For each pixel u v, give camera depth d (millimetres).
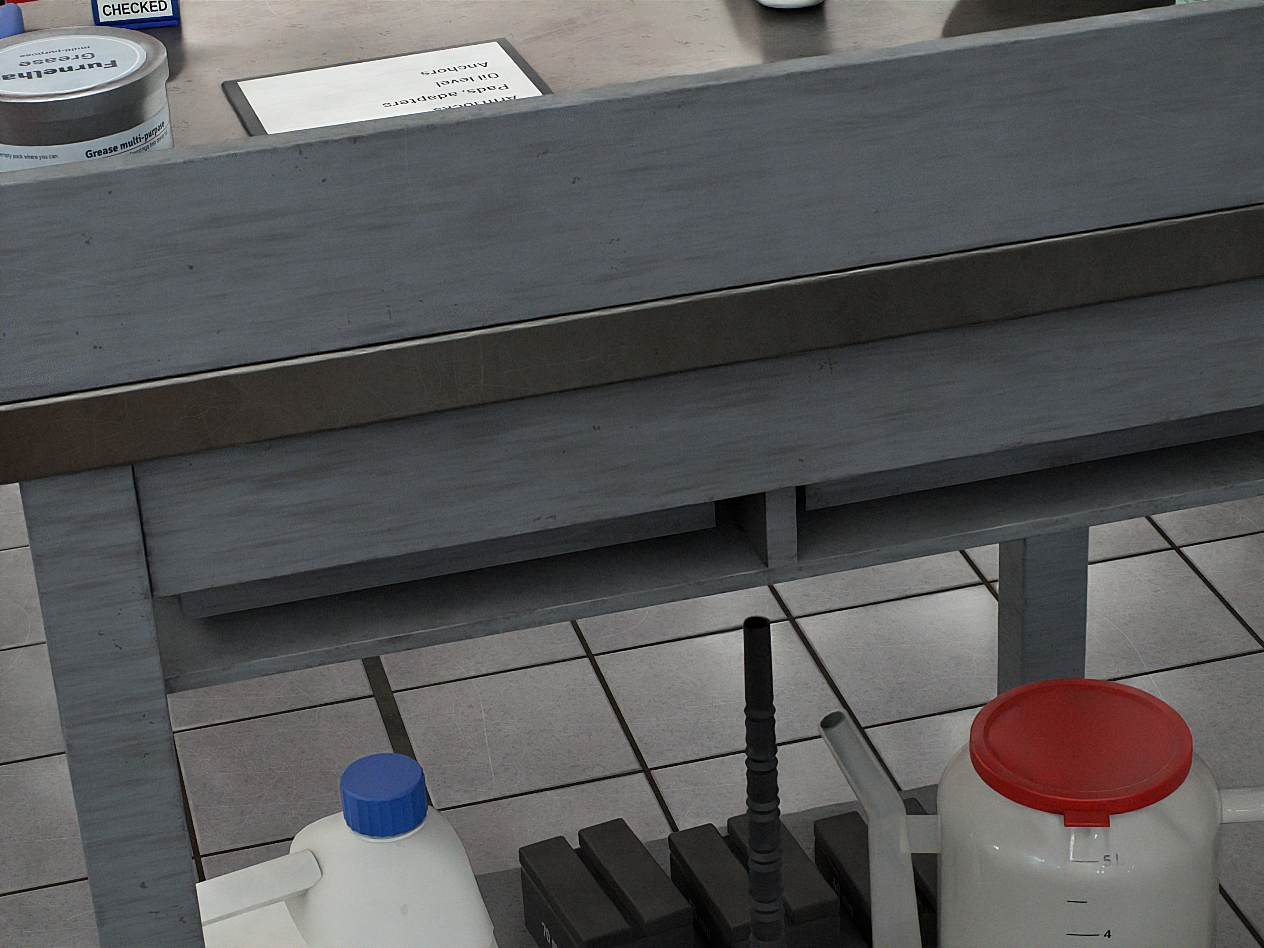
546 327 1261
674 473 1336
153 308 1209
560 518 1331
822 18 1596
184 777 2455
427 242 1228
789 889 1910
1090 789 1619
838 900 1900
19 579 2779
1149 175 1306
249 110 1505
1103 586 2657
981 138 1275
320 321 1232
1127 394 1382
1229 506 2779
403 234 1223
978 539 1423
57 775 2468
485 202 1226
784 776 2407
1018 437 1377
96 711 1302
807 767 2417
